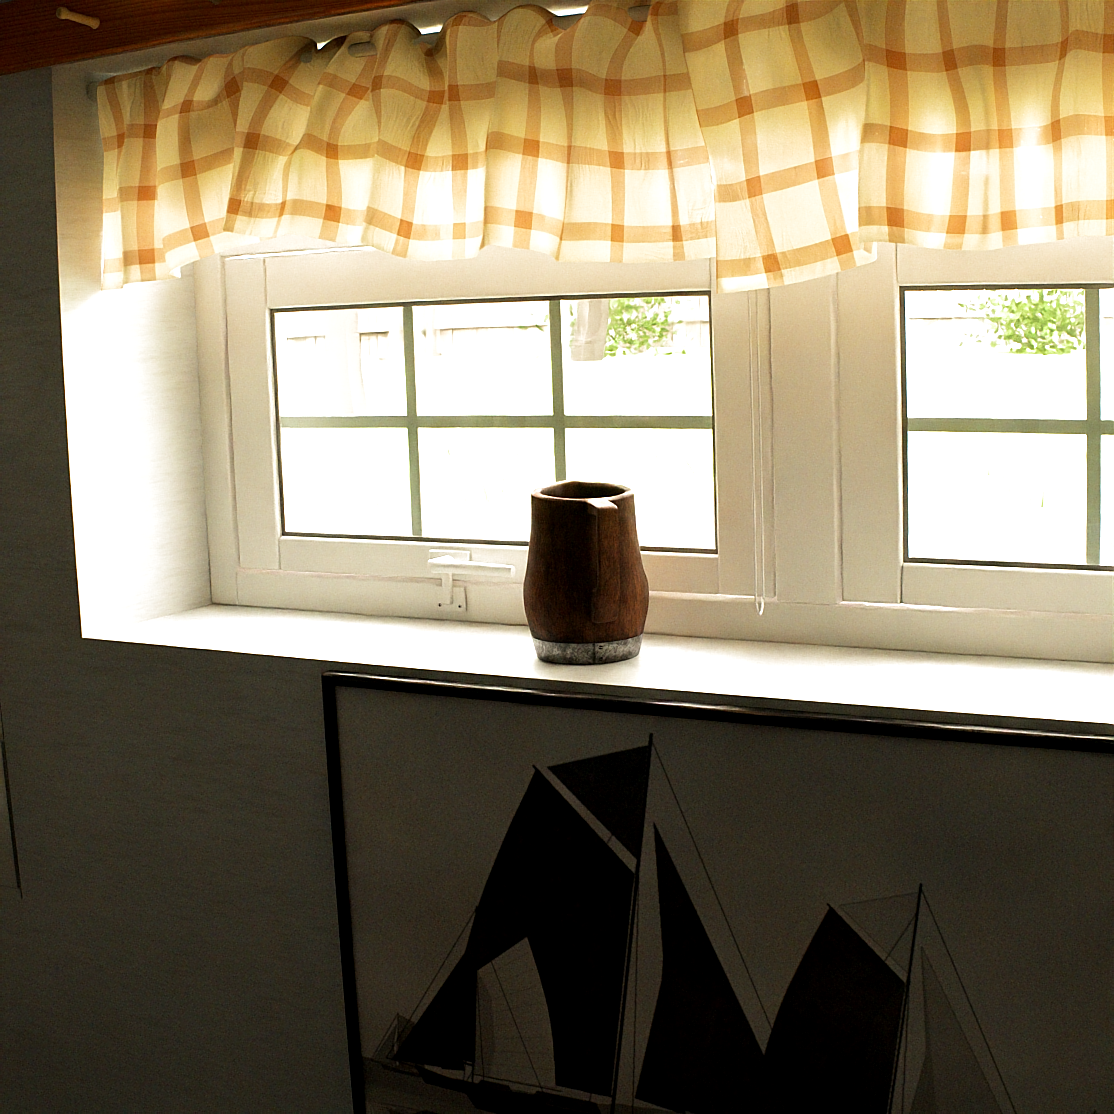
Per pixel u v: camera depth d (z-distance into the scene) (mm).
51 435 1996
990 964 1513
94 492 2027
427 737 1778
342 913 1863
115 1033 2105
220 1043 2014
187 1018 2035
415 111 1742
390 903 1836
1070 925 1471
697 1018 1672
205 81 1850
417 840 1805
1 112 1967
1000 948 1506
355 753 1827
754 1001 1638
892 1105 1581
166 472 2139
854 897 1570
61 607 2030
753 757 1600
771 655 1783
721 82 1565
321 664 1846
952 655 1746
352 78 1791
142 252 1944
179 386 2152
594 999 1728
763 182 1562
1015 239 1493
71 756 2061
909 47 1494
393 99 1732
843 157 1560
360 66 1793
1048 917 1480
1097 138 1412
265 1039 1976
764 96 1538
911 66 1495
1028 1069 1509
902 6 1489
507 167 1689
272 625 2058
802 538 1813
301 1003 1939
